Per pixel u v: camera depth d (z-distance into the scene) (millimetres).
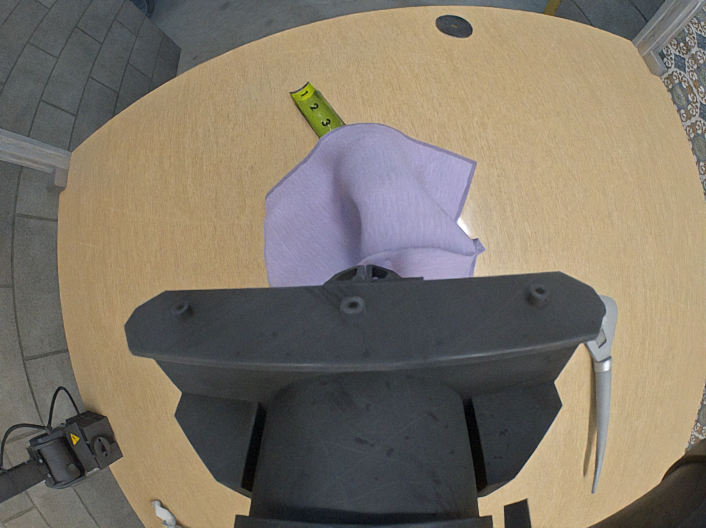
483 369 63
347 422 53
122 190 337
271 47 308
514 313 51
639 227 239
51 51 368
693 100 148
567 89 254
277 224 293
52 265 554
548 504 245
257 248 303
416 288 60
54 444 199
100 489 465
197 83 323
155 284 323
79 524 288
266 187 302
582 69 248
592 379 247
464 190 273
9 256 379
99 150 353
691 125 183
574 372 252
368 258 137
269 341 52
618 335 243
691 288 215
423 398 59
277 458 52
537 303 51
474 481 51
